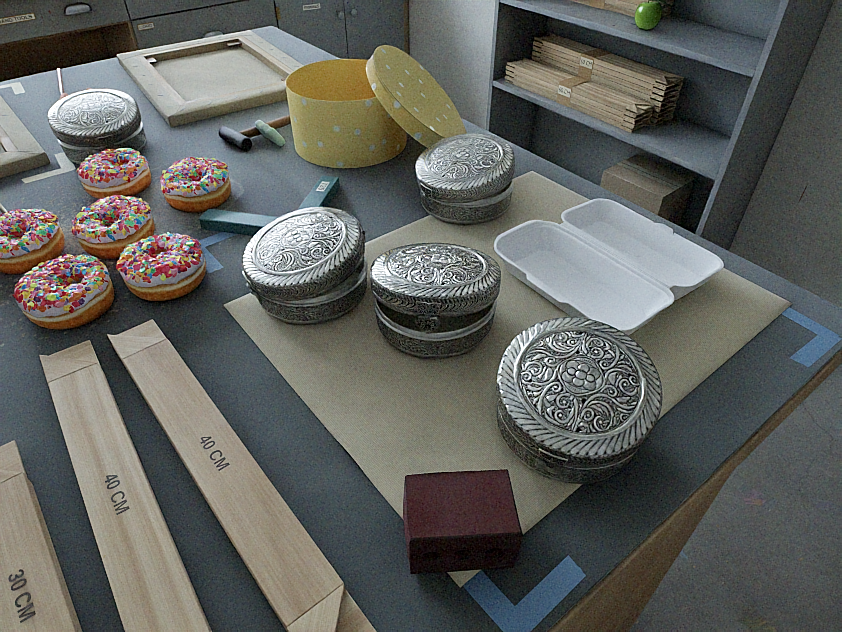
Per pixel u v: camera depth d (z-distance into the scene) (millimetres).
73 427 485
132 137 884
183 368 536
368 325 603
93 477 449
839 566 1314
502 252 659
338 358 568
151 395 512
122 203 710
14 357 572
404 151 907
